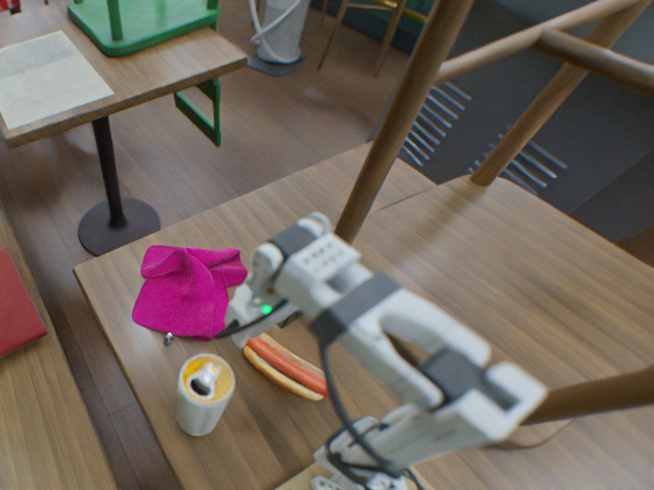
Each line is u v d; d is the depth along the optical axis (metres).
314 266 0.242
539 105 0.488
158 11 1.005
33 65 0.972
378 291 0.236
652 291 0.469
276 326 0.523
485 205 0.564
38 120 0.839
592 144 0.895
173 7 1.010
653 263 1.349
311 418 0.455
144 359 0.515
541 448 0.417
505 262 0.509
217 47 0.938
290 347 0.505
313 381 0.441
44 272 1.574
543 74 0.948
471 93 1.122
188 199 1.725
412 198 0.583
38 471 0.730
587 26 0.793
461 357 0.211
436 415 0.210
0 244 1.055
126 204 1.718
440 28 0.300
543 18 0.857
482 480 0.406
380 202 0.625
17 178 1.911
